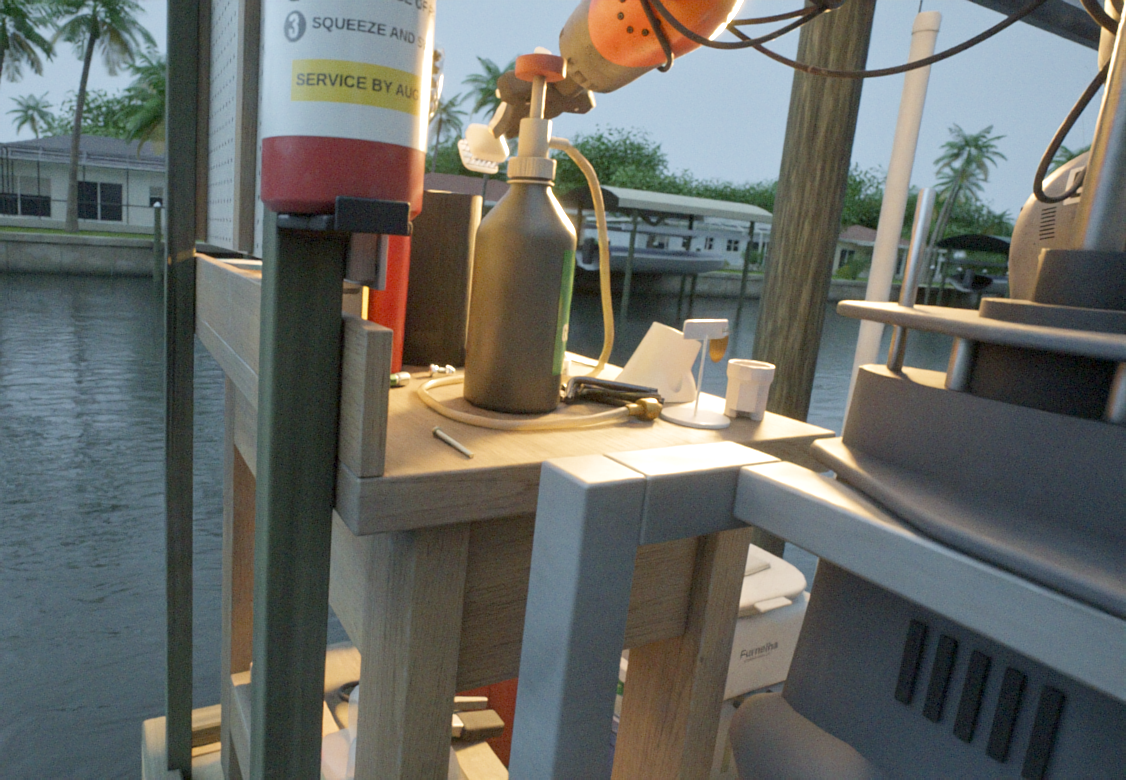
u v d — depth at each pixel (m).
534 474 0.463
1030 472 0.298
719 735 1.274
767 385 0.619
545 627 0.364
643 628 0.614
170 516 1.137
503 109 0.894
